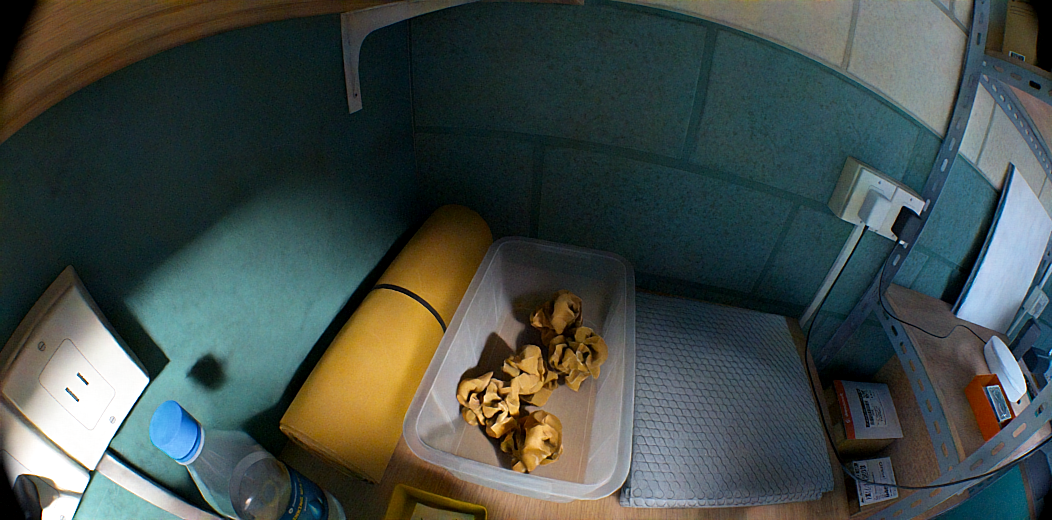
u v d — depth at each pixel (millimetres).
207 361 192
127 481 83
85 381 60
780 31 271
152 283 137
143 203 121
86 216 75
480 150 478
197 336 182
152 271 136
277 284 277
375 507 252
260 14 130
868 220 306
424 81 425
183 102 132
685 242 493
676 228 483
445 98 437
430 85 428
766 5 257
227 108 174
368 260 440
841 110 296
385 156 426
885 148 294
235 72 168
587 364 354
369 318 306
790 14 251
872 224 305
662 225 486
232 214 209
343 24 260
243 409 233
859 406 443
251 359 247
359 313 315
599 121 415
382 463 244
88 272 80
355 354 272
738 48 304
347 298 404
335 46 268
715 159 402
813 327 522
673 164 426
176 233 155
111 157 86
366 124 366
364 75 331
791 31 265
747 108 347
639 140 417
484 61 394
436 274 376
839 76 272
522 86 407
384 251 477
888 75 233
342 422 226
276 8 130
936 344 269
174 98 123
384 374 275
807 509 237
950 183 257
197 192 168
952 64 156
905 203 288
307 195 299
